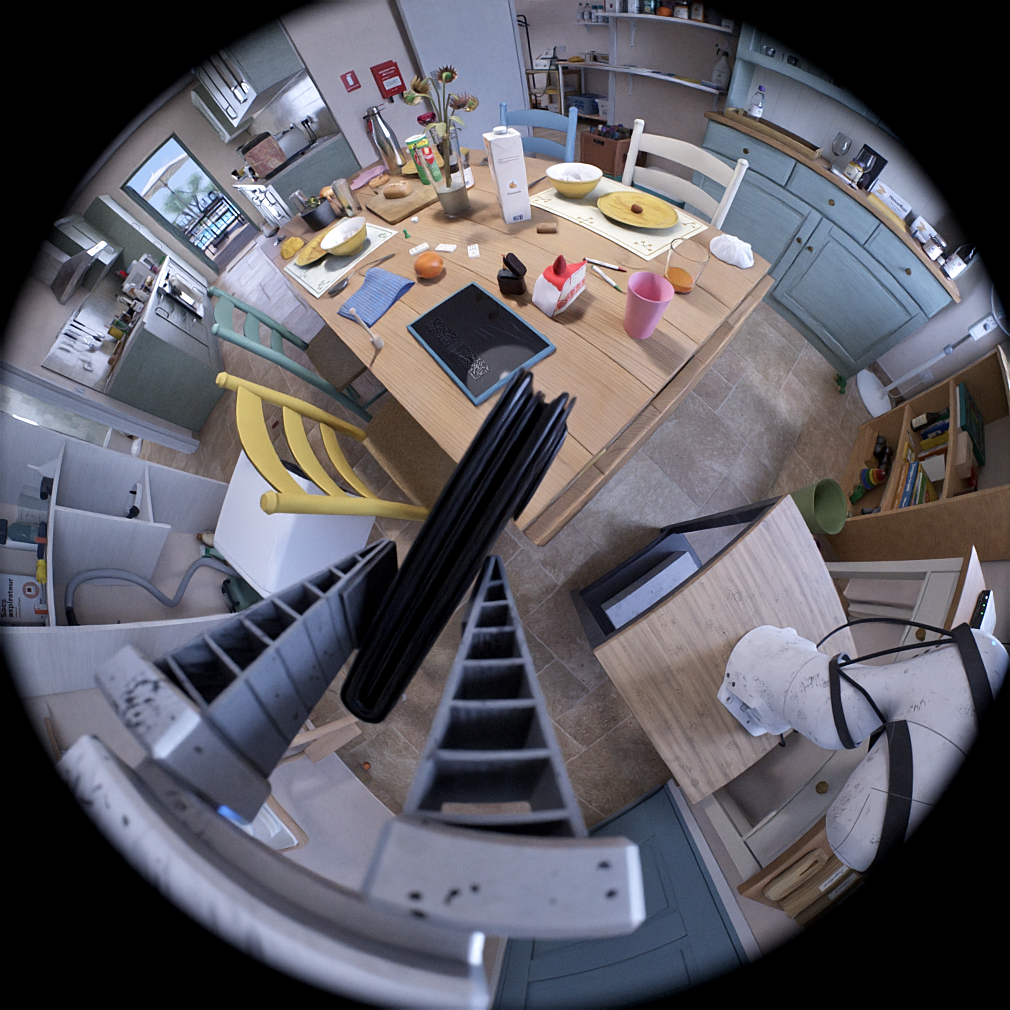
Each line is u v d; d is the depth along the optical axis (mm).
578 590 1098
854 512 854
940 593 232
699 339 428
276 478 374
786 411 1075
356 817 775
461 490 71
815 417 1039
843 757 244
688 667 385
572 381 446
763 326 1169
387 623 71
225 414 1664
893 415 717
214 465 1582
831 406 1028
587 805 885
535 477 106
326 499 404
